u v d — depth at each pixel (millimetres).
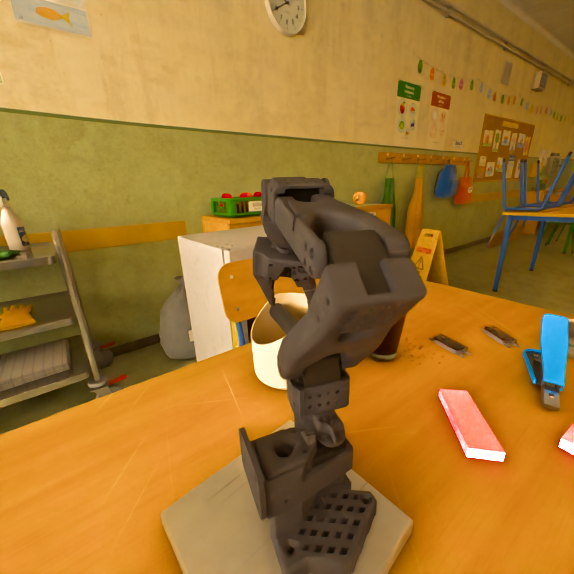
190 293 1250
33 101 1450
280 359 231
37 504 278
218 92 1942
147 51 1667
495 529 247
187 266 1201
